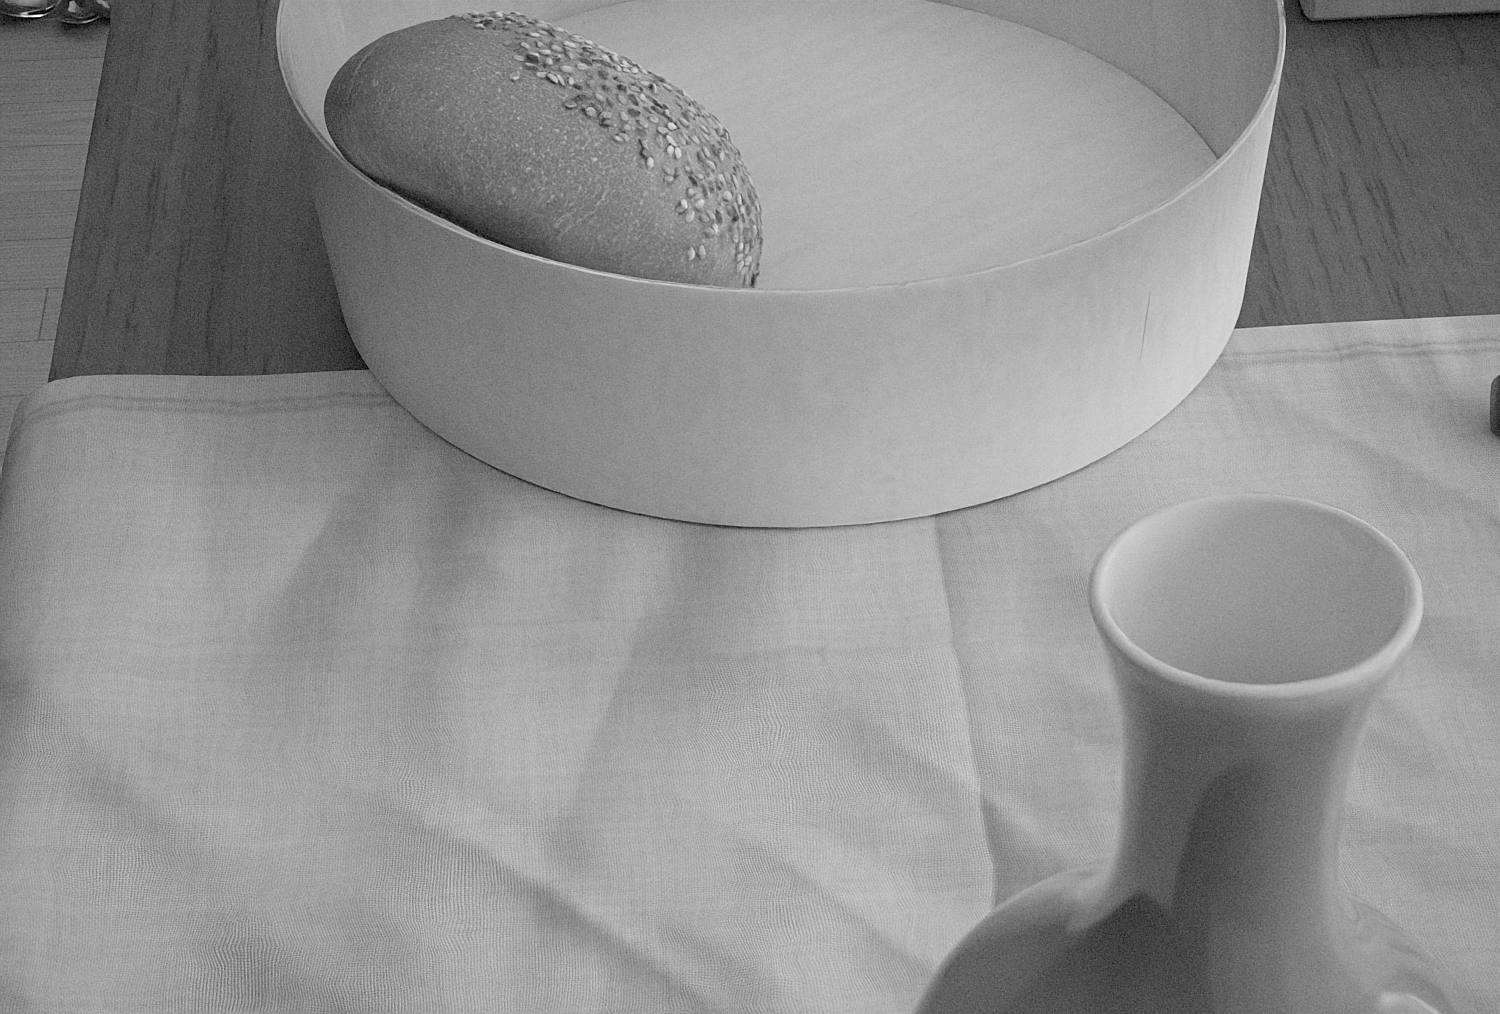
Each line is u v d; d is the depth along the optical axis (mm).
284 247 585
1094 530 518
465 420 529
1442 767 475
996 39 625
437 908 455
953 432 509
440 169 494
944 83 612
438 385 528
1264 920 279
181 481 530
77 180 2513
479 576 511
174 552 515
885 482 513
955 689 489
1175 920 281
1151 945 284
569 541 518
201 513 524
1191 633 281
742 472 510
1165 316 520
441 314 514
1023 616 501
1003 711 485
